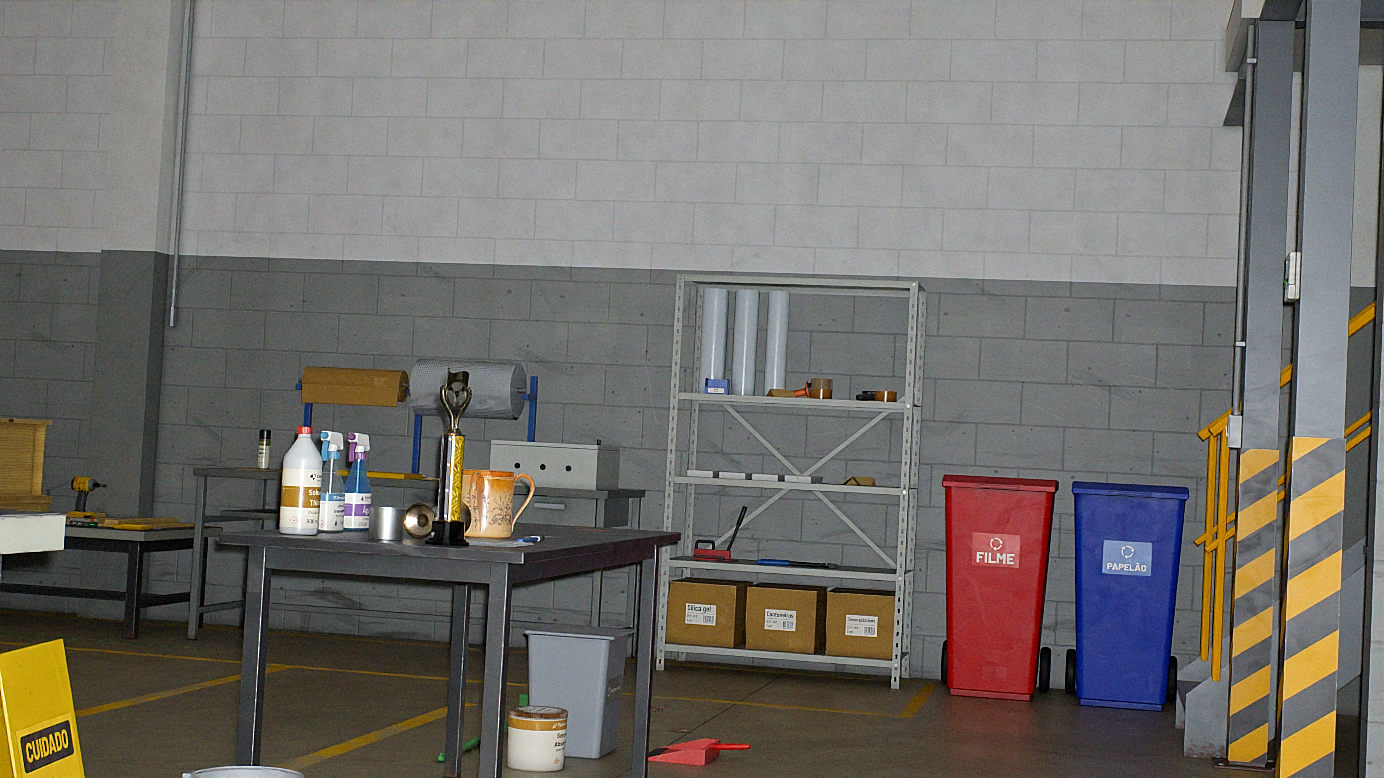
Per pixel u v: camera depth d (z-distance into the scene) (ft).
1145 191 27.907
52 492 31.564
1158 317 27.772
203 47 31.379
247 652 13.383
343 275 30.622
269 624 30.591
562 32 30.019
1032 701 26.085
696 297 29.316
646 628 17.327
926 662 28.252
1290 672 15.255
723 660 28.928
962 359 28.368
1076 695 25.992
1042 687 27.177
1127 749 21.915
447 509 13.131
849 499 28.632
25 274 31.885
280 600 30.570
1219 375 27.540
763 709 23.762
